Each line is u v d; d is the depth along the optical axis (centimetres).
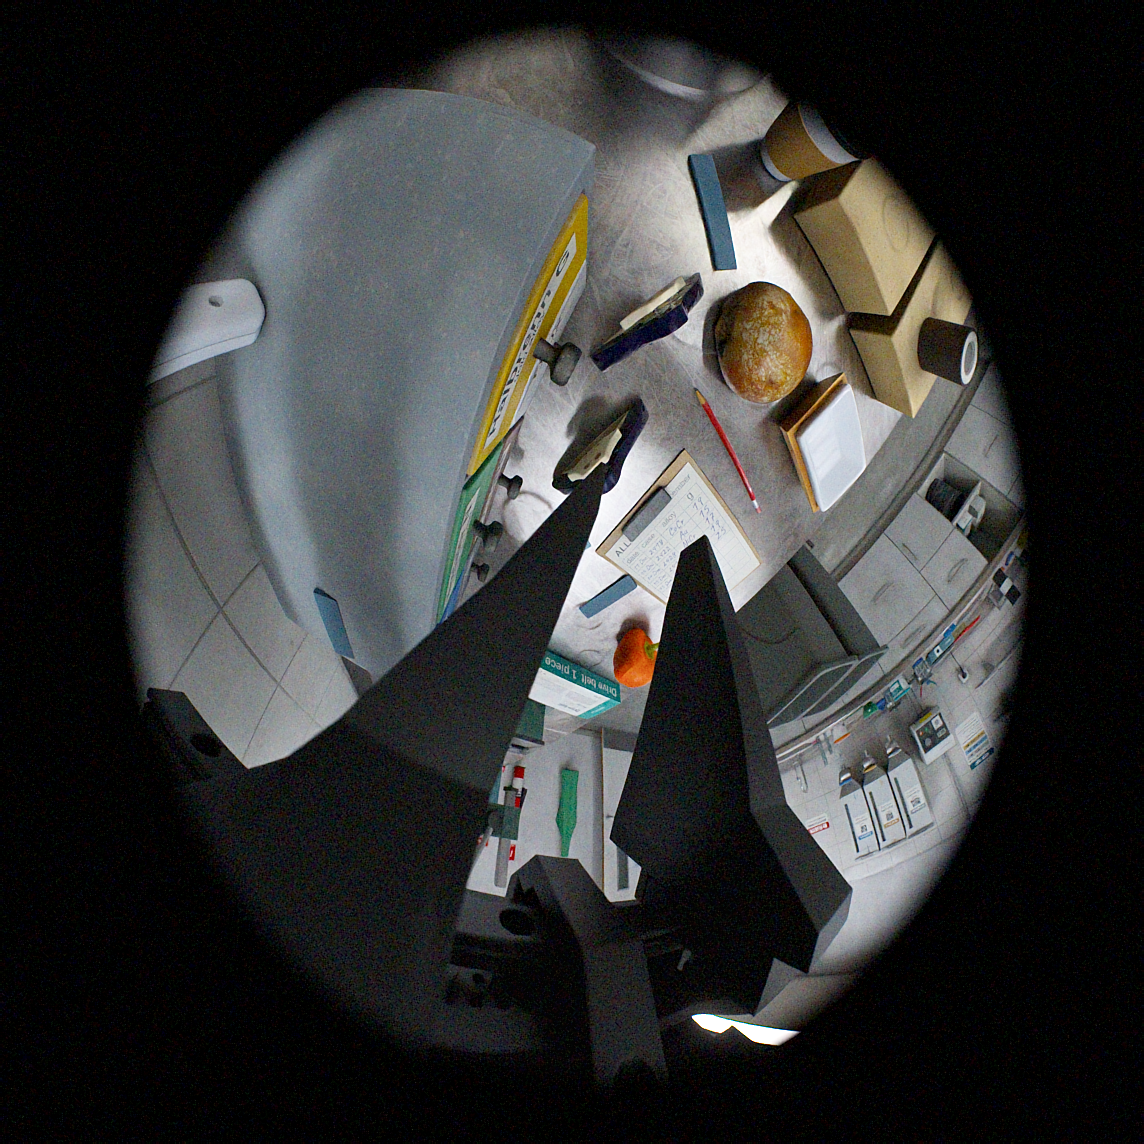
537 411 23.9
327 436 8.2
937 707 53.2
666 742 5.4
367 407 7.7
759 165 7.6
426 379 7.4
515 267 5.5
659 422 24.0
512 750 58.4
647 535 31.6
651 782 5.3
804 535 30.4
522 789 218.9
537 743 52.8
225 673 12.2
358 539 11.7
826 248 9.4
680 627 6.1
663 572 35.0
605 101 6.4
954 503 62.5
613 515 30.6
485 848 173.3
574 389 22.6
